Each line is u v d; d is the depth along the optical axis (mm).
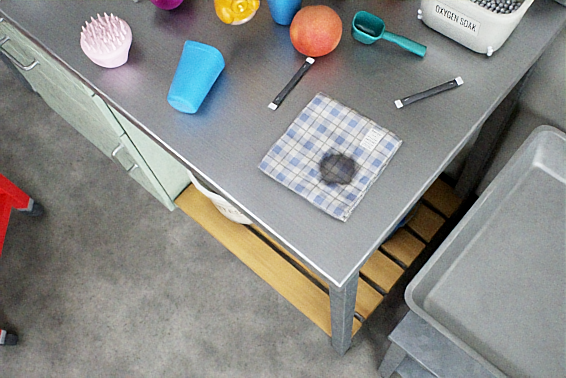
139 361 1695
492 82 928
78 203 1912
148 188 1739
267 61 980
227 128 935
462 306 992
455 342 894
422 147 894
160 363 1688
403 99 923
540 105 1226
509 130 1365
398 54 963
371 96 936
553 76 1138
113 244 1845
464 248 1026
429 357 1084
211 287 1764
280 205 876
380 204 863
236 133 931
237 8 901
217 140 928
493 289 999
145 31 1026
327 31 915
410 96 923
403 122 913
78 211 1900
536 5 979
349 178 876
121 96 977
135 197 1903
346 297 1016
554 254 1014
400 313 1687
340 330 1314
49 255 1848
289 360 1661
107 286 1792
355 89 944
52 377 1698
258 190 888
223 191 894
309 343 1675
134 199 1900
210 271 1784
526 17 971
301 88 953
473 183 1572
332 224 857
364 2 1011
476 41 923
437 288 1007
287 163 891
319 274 844
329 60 970
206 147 925
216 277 1775
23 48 1346
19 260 1850
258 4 917
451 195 1656
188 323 1727
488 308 987
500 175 995
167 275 1790
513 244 1027
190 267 1794
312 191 865
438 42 966
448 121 908
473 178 1520
